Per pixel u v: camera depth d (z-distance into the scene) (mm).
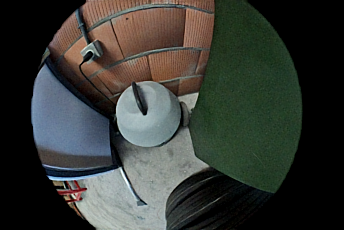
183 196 305
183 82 646
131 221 229
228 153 166
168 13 177
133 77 467
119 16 131
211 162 274
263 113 65
